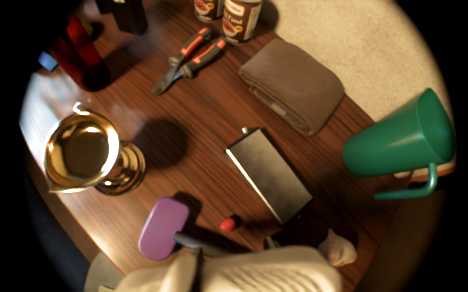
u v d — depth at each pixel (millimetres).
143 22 379
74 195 294
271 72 377
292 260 68
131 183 308
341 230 355
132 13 342
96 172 226
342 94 411
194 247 273
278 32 483
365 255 348
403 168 282
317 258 69
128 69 373
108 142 238
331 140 406
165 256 269
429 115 282
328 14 364
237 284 62
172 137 350
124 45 388
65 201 288
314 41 432
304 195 332
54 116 322
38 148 301
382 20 299
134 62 380
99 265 586
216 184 340
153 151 337
